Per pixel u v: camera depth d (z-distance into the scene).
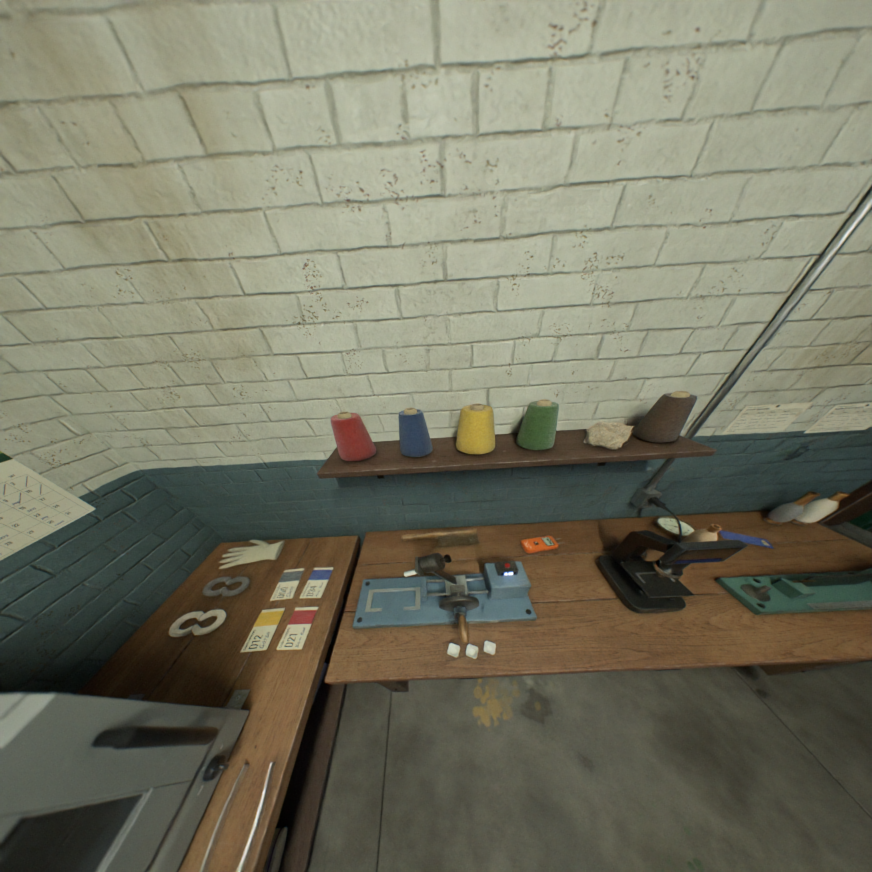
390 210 0.434
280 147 0.385
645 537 0.724
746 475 0.934
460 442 0.638
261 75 0.342
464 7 0.314
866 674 1.116
